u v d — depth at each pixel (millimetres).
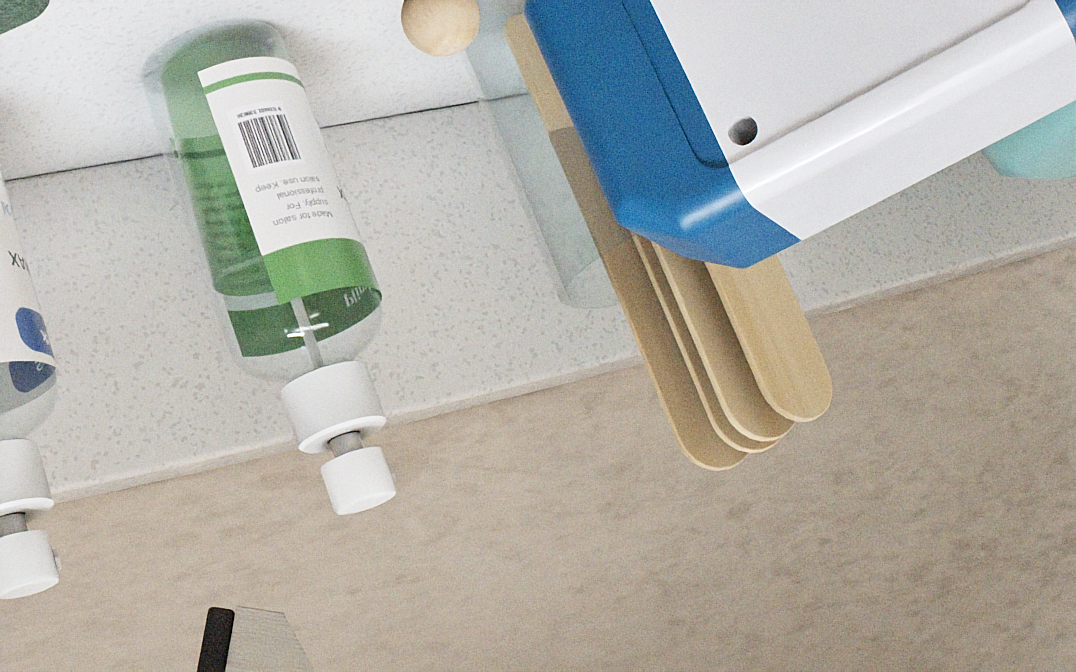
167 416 485
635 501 516
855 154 227
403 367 506
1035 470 548
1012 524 536
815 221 252
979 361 566
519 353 515
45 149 503
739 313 414
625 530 511
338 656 476
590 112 248
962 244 568
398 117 551
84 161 518
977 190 582
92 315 496
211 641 117
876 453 540
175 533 486
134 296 502
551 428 524
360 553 493
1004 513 537
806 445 537
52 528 481
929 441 546
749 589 508
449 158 546
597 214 466
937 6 219
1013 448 551
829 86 227
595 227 464
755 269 423
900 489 535
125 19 446
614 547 507
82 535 481
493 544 501
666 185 238
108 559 479
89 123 495
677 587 504
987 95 221
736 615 502
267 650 116
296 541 491
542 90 484
